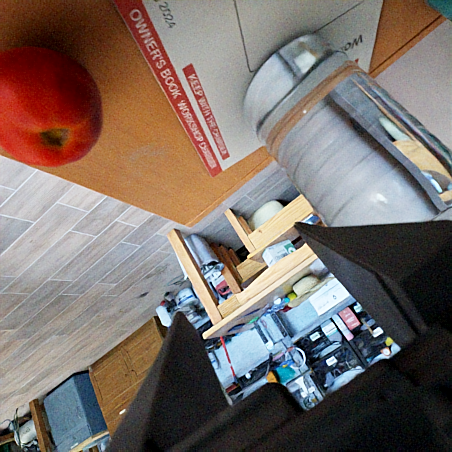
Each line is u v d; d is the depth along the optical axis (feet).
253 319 8.020
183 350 0.435
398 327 0.326
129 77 0.787
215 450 0.231
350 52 1.102
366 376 0.195
